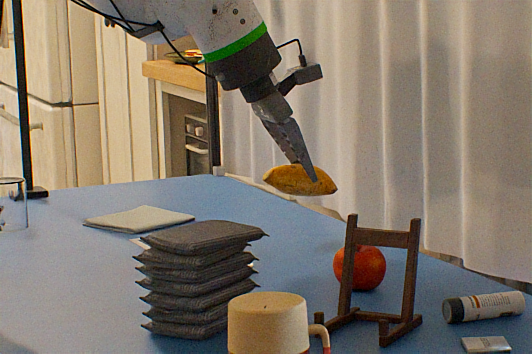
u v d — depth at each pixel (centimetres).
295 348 133.5
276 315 132.2
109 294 173.2
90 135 412.0
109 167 404.2
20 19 240.5
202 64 332.7
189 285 150.1
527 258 171.9
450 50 183.2
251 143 251.0
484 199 176.2
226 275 154.7
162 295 152.3
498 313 155.4
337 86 215.0
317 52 223.0
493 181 174.3
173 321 151.8
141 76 362.3
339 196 219.4
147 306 166.7
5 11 436.1
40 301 170.8
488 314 155.0
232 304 135.0
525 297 165.1
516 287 204.8
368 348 146.3
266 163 248.5
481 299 154.9
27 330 157.7
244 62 194.0
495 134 173.1
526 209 170.9
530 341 146.9
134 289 175.3
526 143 169.3
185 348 148.5
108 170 404.2
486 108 174.1
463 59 177.8
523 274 172.8
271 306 133.8
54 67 404.9
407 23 192.6
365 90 205.4
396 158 197.3
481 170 176.1
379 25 201.1
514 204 172.2
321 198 227.2
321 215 219.7
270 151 247.2
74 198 242.4
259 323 132.3
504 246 174.3
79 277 182.8
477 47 174.2
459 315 153.7
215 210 226.8
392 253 190.9
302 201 230.8
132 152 377.7
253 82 197.1
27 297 173.0
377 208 207.1
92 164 413.6
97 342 151.9
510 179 172.1
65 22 404.3
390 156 198.4
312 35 223.6
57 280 181.6
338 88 214.0
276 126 204.9
